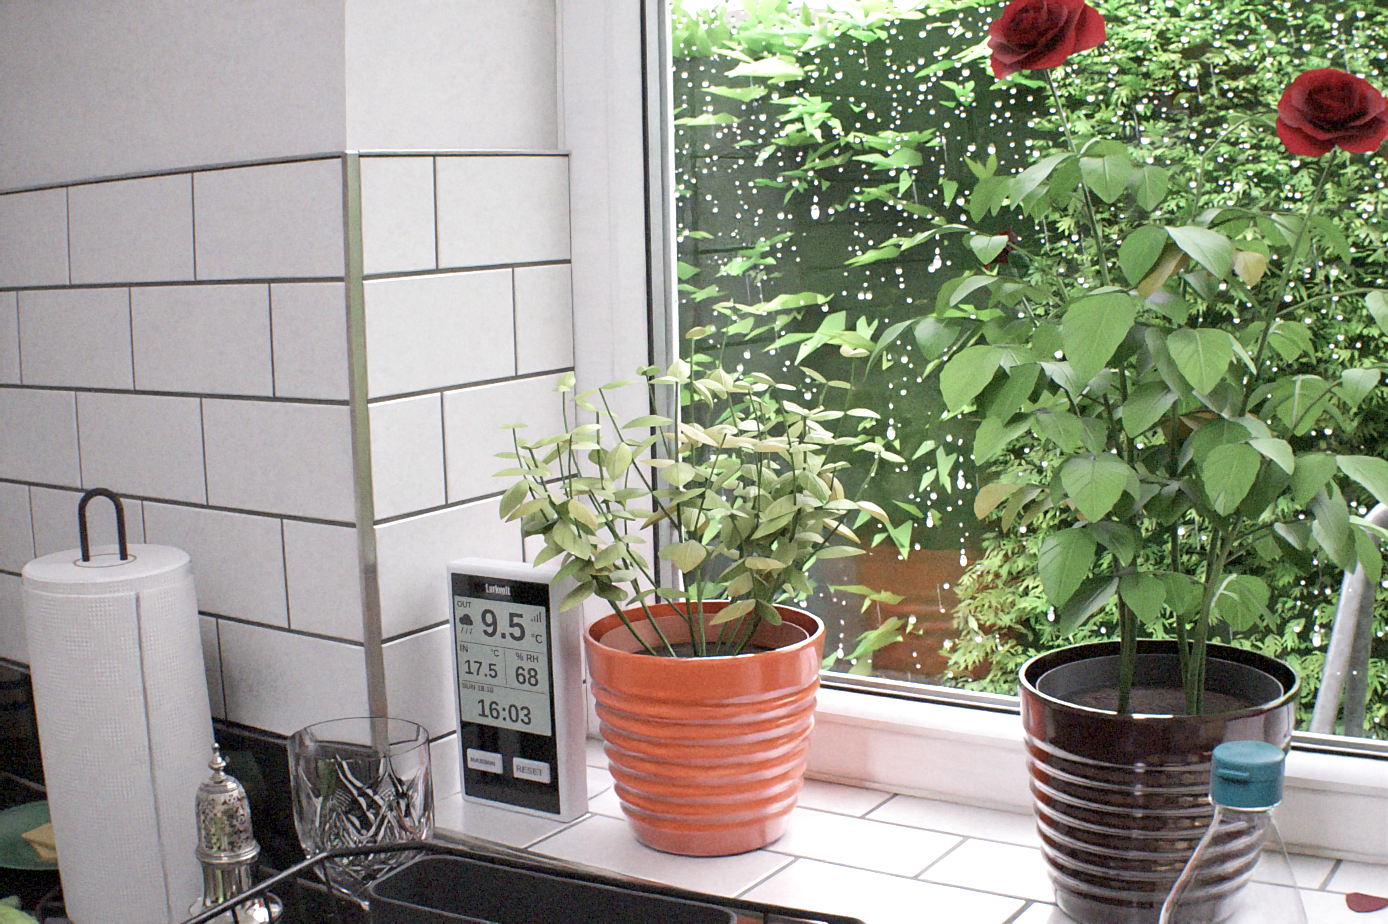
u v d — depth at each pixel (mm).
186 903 1018
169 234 1114
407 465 1079
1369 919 869
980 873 979
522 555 1187
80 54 1164
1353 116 789
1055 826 885
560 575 969
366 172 1026
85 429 1199
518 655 1074
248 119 1069
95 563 1012
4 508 1280
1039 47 862
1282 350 904
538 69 1173
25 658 1295
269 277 1063
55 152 1195
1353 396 759
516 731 1086
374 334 1045
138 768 990
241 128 1074
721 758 990
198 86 1093
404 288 1064
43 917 1038
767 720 996
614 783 1051
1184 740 826
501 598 1075
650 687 983
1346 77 794
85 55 1161
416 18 1064
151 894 1003
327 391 1047
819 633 1024
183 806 1013
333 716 1090
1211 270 783
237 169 1067
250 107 1067
